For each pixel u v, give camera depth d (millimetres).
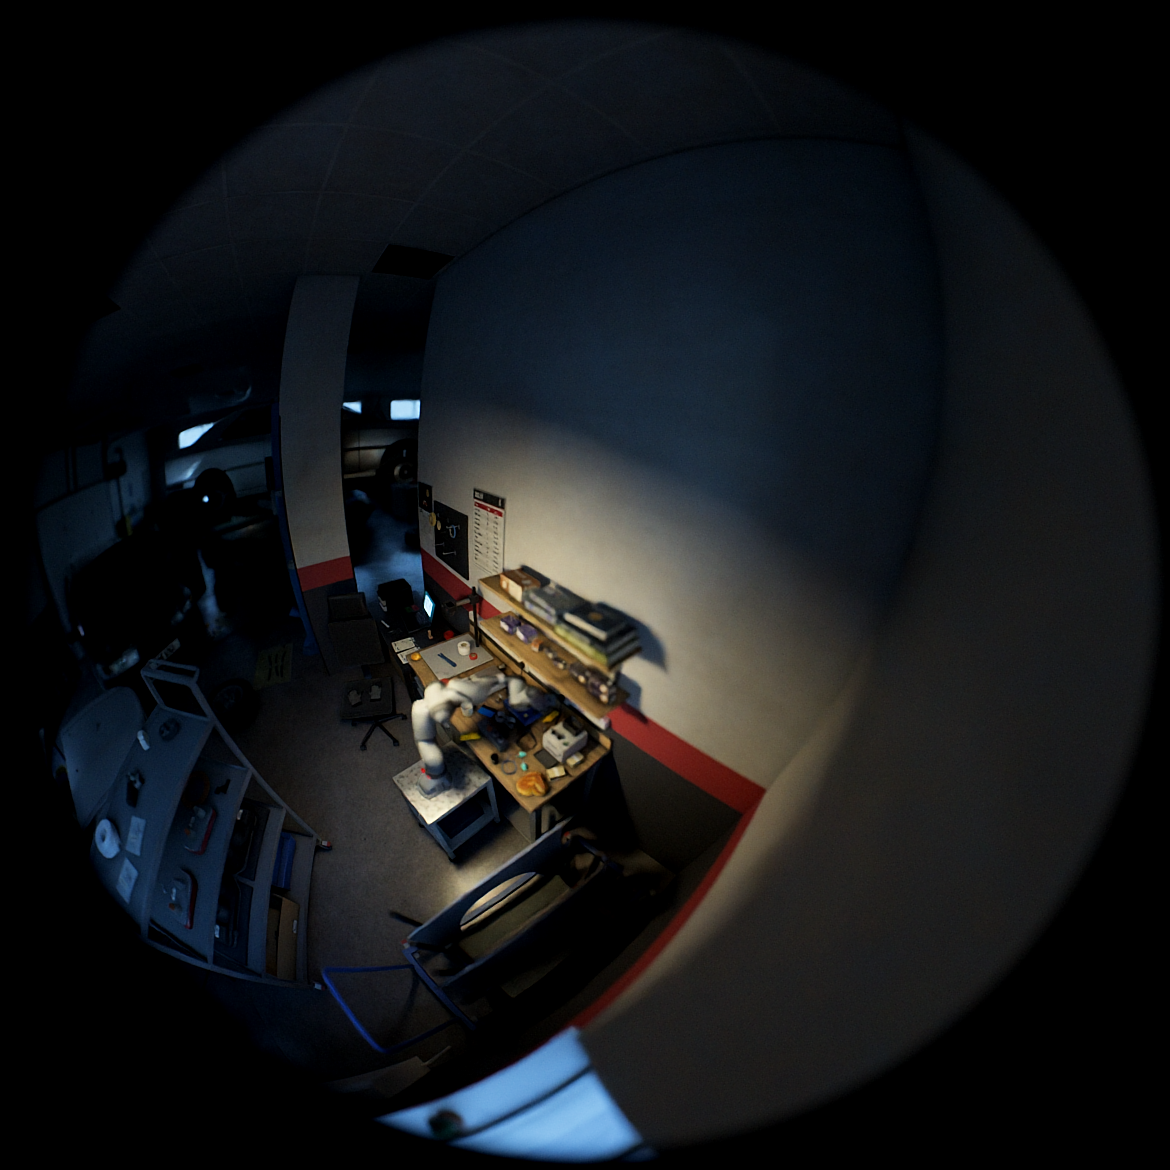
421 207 858
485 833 1840
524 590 1599
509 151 531
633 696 1525
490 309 1519
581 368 1235
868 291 458
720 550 1068
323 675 2782
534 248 1167
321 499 2237
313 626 2531
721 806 1306
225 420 1875
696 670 1250
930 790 179
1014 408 134
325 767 1890
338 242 915
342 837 1440
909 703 344
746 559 1012
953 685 234
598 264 996
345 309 1592
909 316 408
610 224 872
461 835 1623
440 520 2304
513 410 1595
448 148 426
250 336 1699
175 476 1544
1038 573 110
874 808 275
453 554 2452
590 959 1098
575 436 1362
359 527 7085
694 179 563
